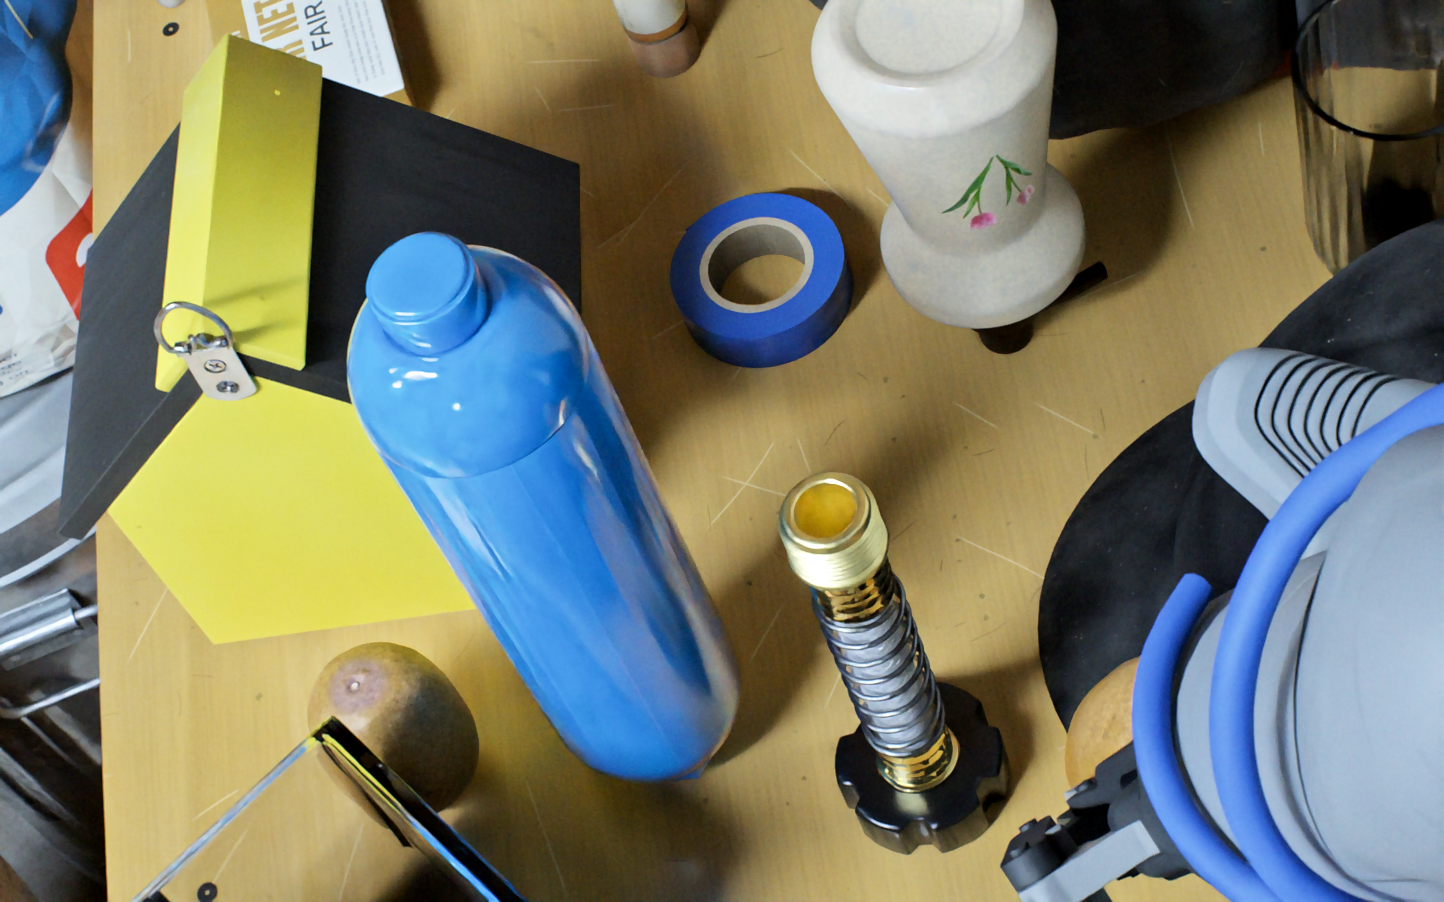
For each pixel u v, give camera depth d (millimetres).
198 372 819
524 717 925
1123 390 938
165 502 884
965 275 886
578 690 810
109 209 1086
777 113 1034
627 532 760
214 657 965
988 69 800
